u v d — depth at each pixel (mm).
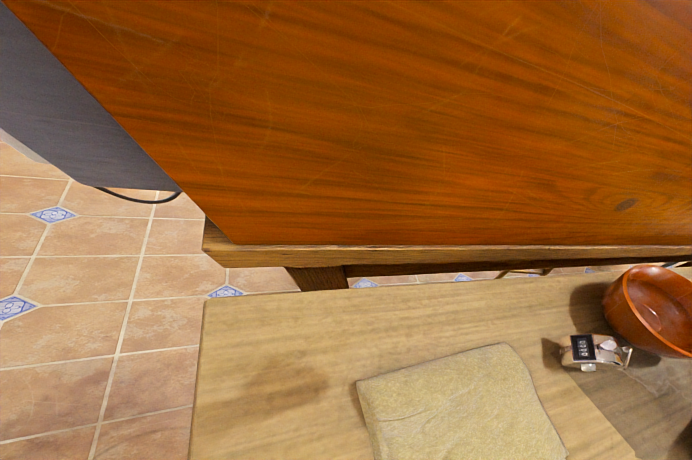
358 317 178
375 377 145
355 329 173
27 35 83
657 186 212
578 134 141
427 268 342
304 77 90
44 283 680
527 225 228
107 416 587
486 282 235
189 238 868
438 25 84
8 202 755
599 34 97
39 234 737
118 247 784
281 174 125
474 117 118
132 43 74
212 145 105
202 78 84
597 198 210
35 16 66
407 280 1060
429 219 187
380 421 126
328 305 176
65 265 716
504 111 119
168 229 862
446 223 197
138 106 88
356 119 108
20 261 690
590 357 177
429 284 213
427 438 143
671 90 127
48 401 571
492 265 383
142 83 82
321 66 88
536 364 204
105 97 84
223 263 177
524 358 203
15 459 516
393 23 82
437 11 81
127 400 611
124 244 793
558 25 92
